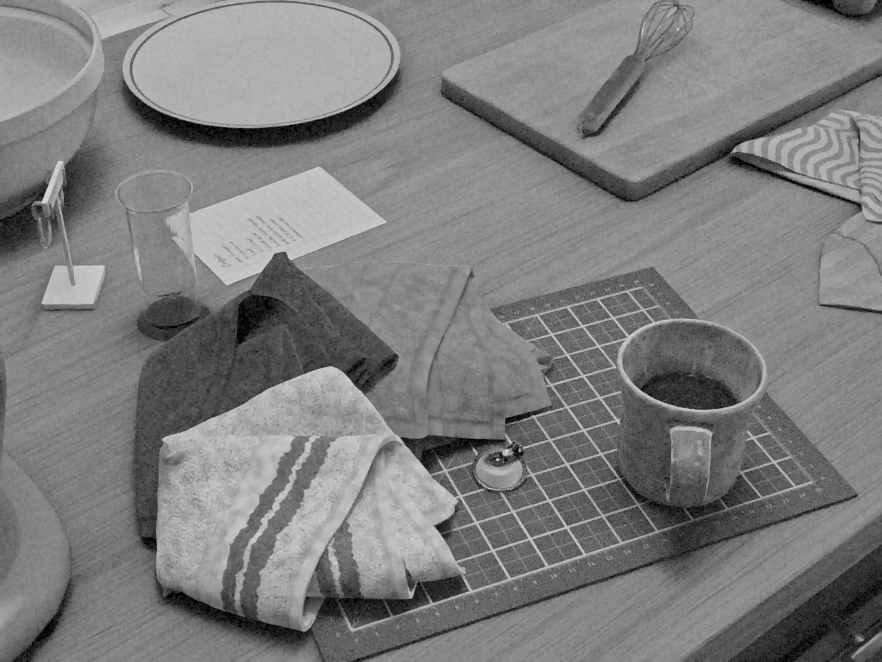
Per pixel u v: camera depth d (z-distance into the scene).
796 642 1.007
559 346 1.033
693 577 0.864
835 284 1.092
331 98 1.303
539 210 1.175
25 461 0.943
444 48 1.398
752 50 1.348
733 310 1.070
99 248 1.134
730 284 1.096
